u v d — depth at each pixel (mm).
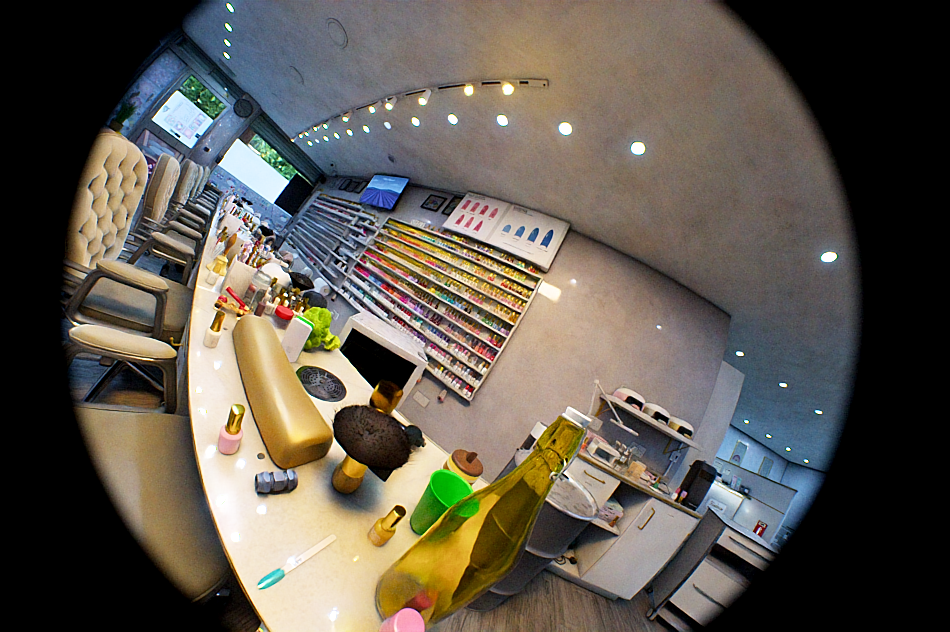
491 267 1749
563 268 1634
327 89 1295
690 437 771
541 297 1622
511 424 1397
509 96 884
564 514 476
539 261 1622
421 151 1800
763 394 1135
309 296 1153
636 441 1066
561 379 1393
